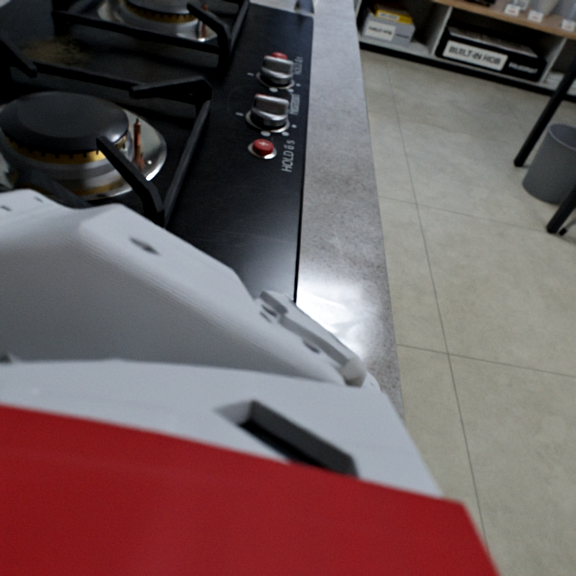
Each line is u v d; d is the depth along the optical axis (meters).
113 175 0.458
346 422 0.055
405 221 2.033
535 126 2.445
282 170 0.522
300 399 0.058
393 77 3.095
